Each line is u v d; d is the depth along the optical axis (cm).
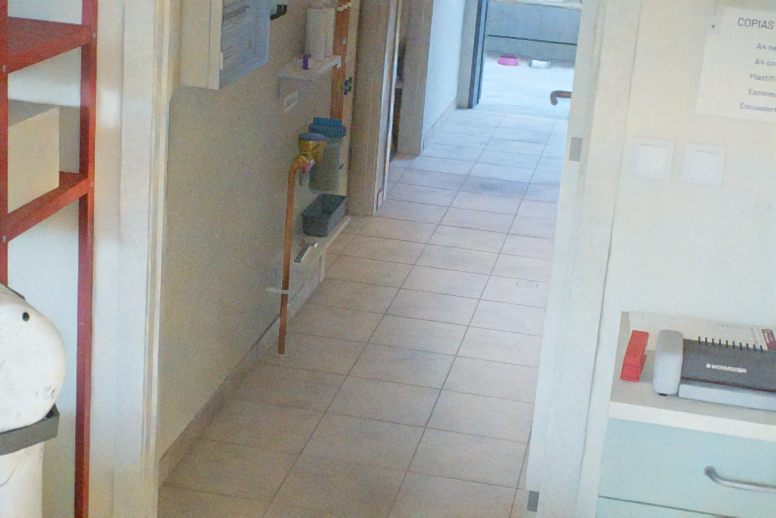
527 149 775.2
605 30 282.1
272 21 428.1
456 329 504.4
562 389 304.7
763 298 292.1
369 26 607.8
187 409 394.3
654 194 290.5
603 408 305.4
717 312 294.8
